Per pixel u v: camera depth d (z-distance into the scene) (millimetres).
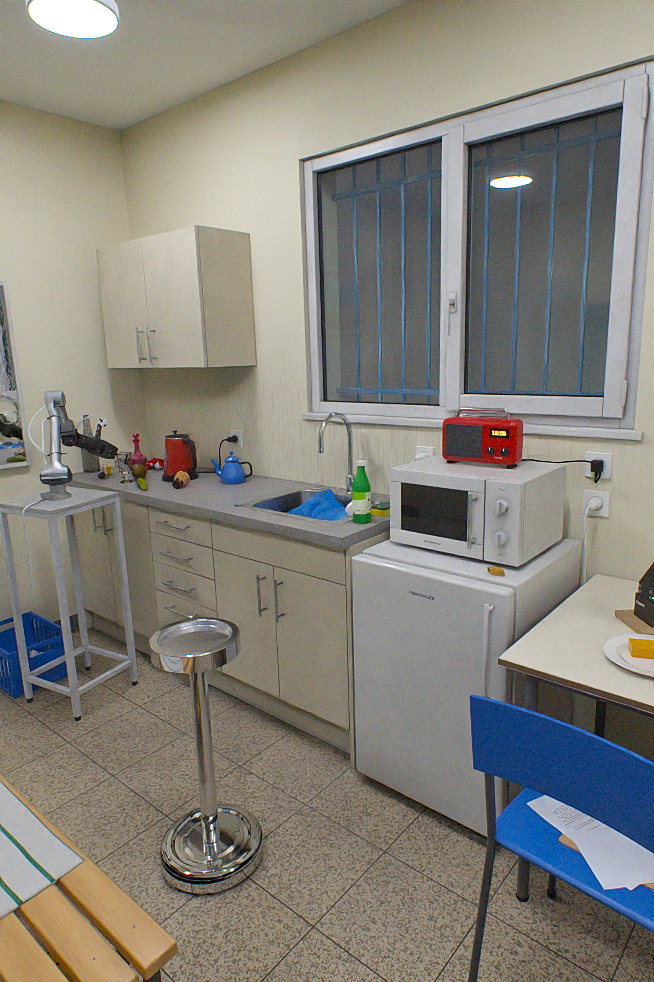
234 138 2868
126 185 3446
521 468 2016
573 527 2183
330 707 2333
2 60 2557
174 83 2823
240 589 2551
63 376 3323
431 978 1538
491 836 1385
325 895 1781
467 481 1916
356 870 1864
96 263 3387
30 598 3332
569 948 1603
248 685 2745
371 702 2126
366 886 1807
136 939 1168
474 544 1941
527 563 1934
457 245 2270
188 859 1846
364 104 2405
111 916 1217
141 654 3255
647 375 1943
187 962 1597
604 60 1861
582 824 1399
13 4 2157
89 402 3452
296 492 2788
